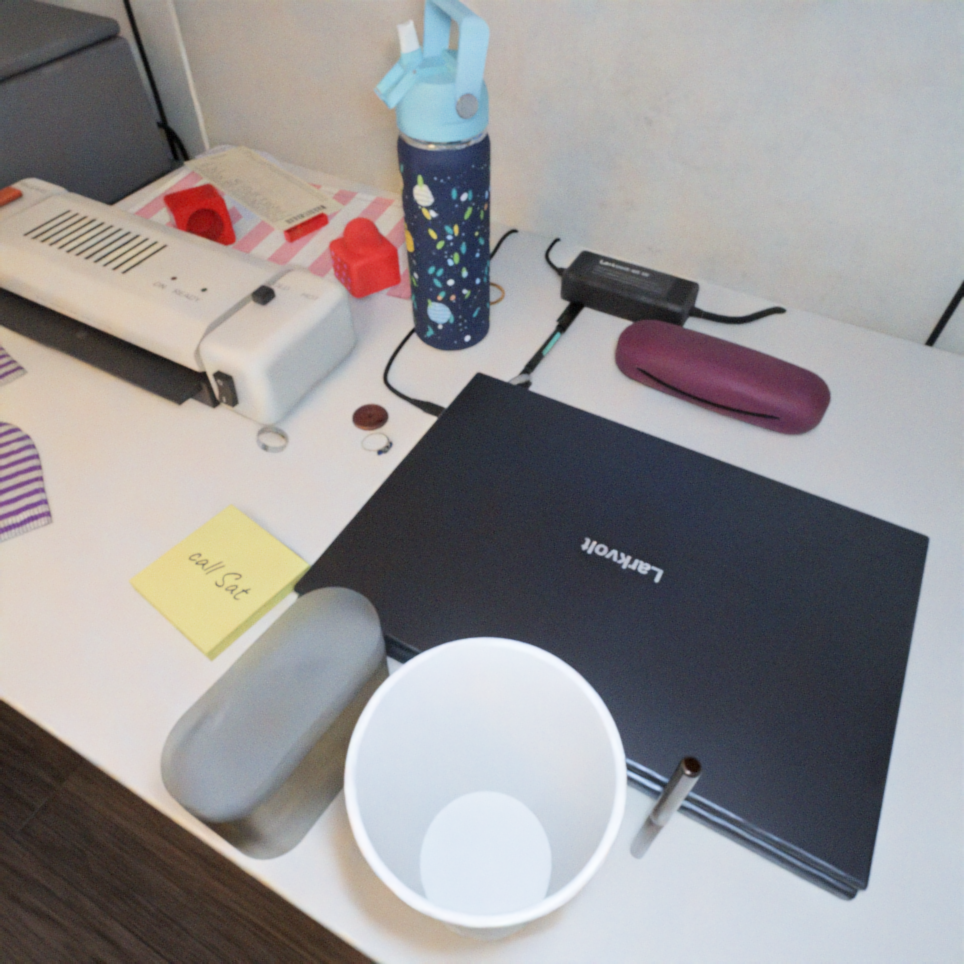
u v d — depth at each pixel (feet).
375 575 1.335
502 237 2.202
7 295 1.886
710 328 1.954
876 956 1.010
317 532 1.498
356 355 1.878
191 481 1.591
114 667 1.298
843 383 1.807
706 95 1.898
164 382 1.662
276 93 2.601
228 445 1.663
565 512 1.434
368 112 2.460
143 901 3.200
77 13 2.418
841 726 1.147
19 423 1.710
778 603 1.296
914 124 1.715
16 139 2.236
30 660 1.307
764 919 1.039
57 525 1.510
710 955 1.011
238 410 1.664
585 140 2.146
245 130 2.799
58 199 1.970
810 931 1.030
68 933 3.120
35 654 1.315
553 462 1.523
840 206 1.920
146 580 1.381
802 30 1.698
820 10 1.656
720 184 2.037
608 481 1.488
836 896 1.041
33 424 1.708
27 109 2.232
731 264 2.184
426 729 0.921
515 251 2.207
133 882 3.250
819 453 1.648
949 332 2.003
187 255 1.786
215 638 1.300
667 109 1.970
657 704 1.171
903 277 1.964
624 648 1.237
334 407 1.748
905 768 1.181
